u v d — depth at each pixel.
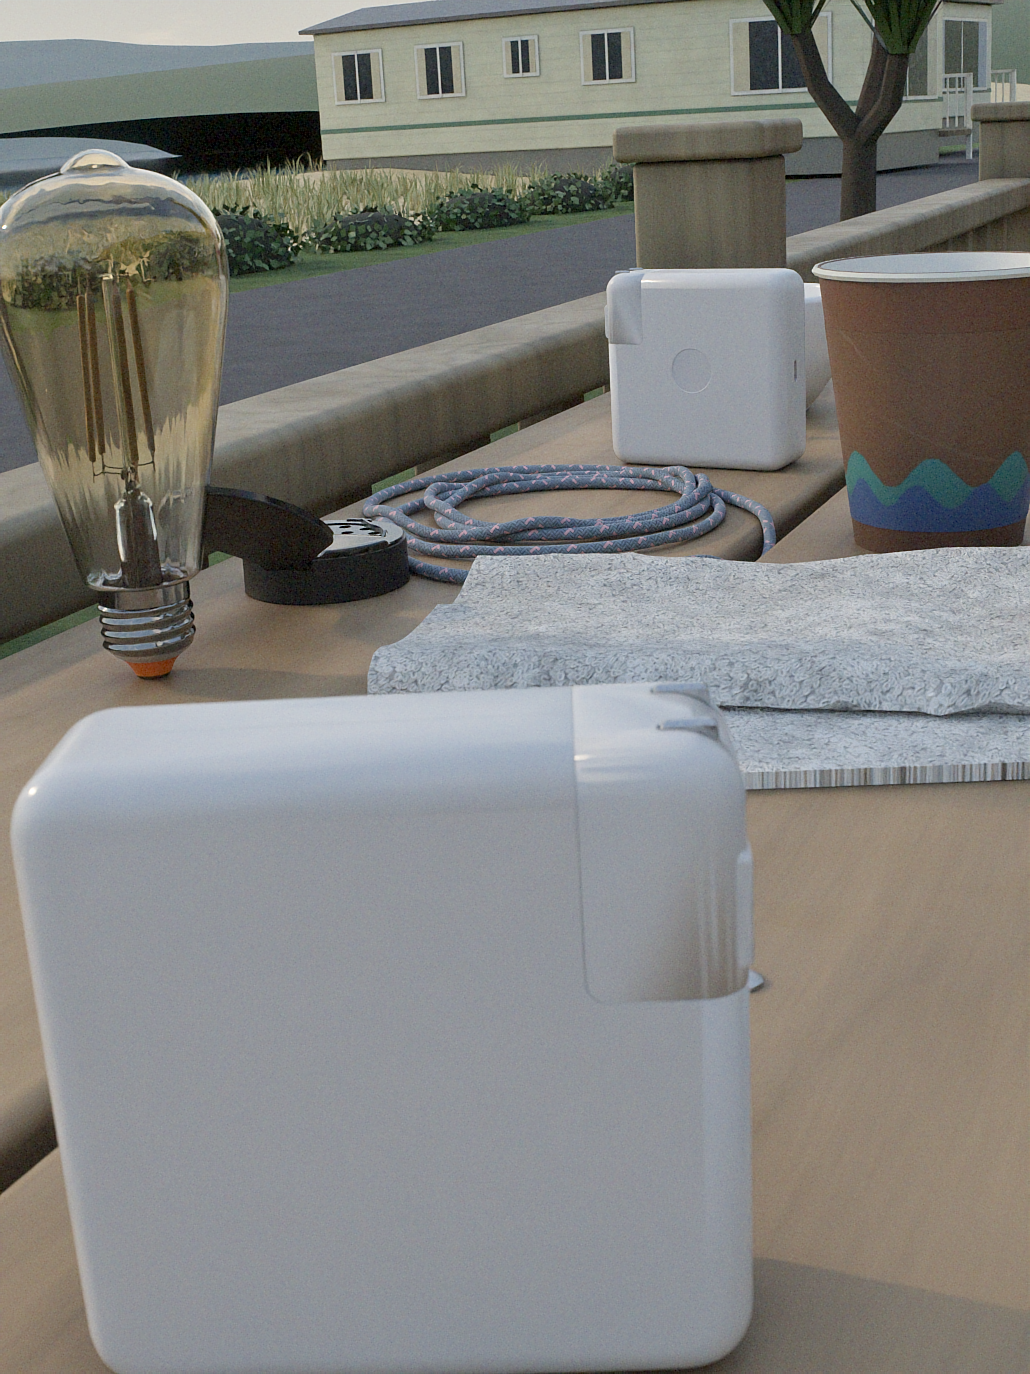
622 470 0.733
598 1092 0.197
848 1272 0.228
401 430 0.811
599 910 0.191
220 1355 0.209
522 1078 0.197
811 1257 0.232
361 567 0.566
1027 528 0.613
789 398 0.721
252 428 0.721
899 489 0.574
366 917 0.191
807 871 0.349
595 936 0.191
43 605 0.587
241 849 0.189
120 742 0.198
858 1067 0.277
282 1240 0.204
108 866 0.190
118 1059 0.197
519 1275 0.205
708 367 0.728
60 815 0.188
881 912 0.330
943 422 0.559
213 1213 0.203
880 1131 0.260
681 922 0.191
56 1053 0.198
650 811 0.187
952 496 0.569
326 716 0.202
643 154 1.257
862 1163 0.252
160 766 0.190
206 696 0.480
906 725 0.415
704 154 1.241
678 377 0.736
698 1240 0.203
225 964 0.193
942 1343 0.214
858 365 0.567
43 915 0.192
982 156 2.545
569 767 0.187
